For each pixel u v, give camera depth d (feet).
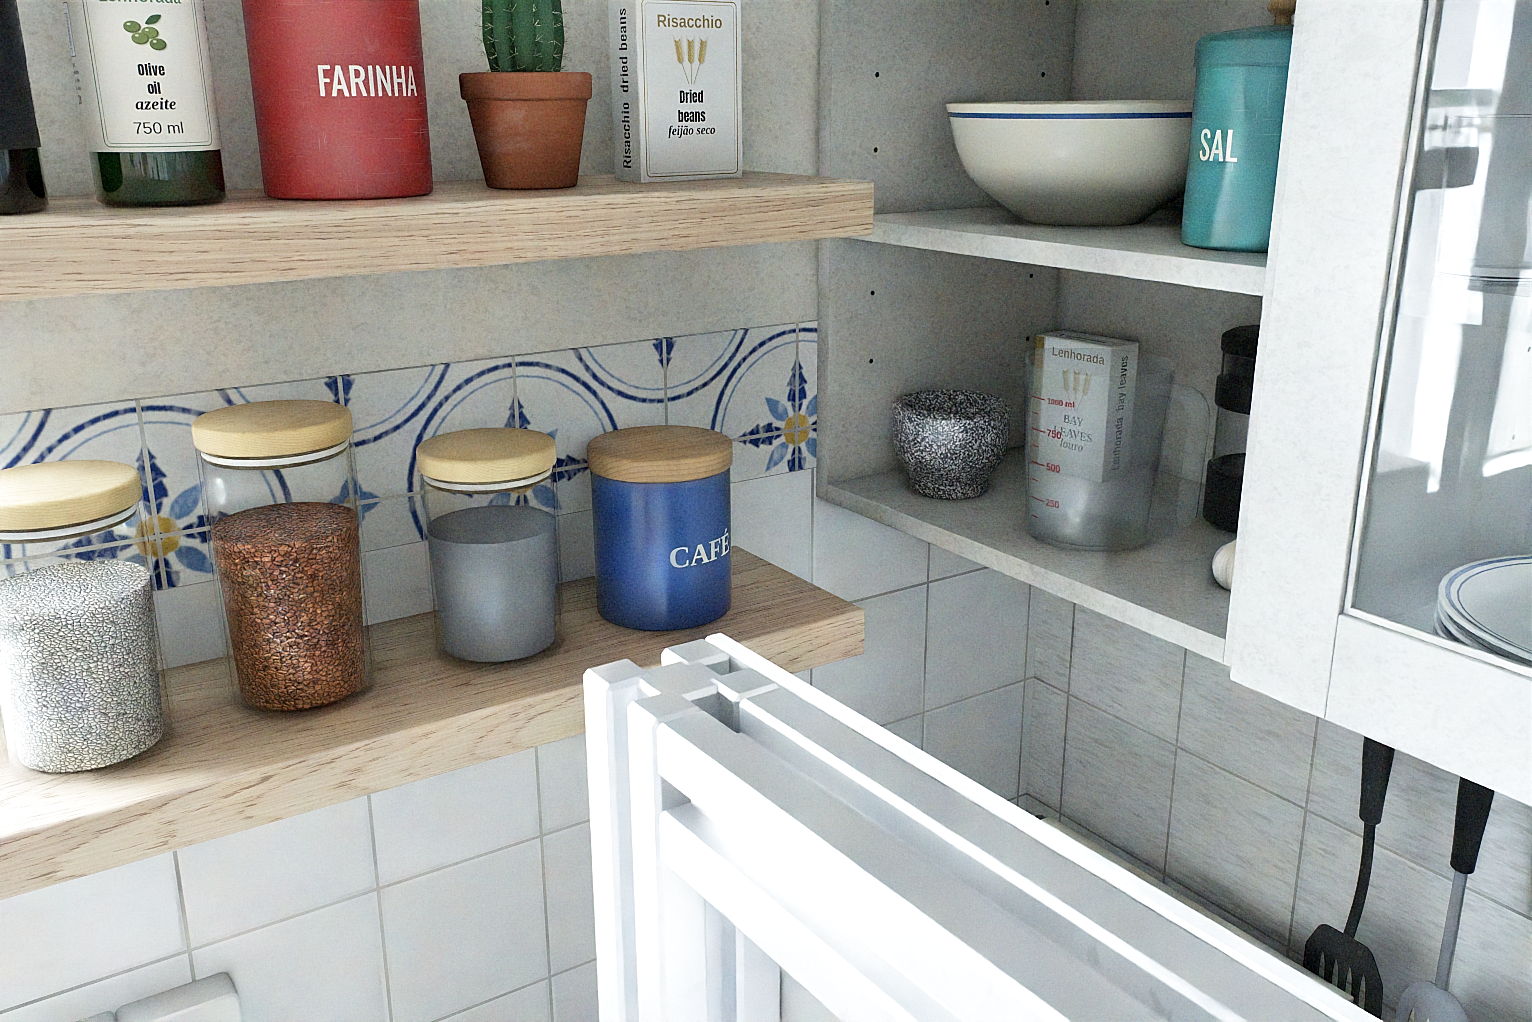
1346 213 2.487
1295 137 2.548
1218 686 4.307
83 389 3.021
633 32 3.117
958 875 0.933
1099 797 4.850
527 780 3.907
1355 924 3.804
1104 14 4.152
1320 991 0.772
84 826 2.590
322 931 3.664
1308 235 2.560
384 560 3.494
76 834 2.586
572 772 3.987
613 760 1.191
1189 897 4.568
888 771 1.020
